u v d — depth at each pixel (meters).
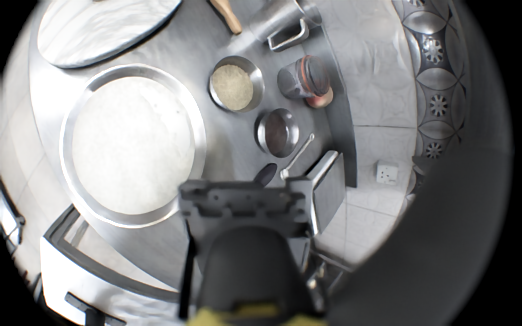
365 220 0.617
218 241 0.078
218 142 0.264
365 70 0.312
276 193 0.088
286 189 0.088
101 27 0.085
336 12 0.255
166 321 0.206
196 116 0.205
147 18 0.126
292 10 0.183
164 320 0.203
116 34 0.106
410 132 0.285
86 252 0.509
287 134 0.337
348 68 0.350
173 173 0.208
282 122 0.325
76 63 0.079
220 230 0.083
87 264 0.125
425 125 0.231
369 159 0.461
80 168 0.116
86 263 0.125
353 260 0.907
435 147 0.220
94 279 0.115
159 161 0.196
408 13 0.105
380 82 0.296
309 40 0.353
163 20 0.146
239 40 0.261
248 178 0.310
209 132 0.252
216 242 0.079
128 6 0.098
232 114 0.274
